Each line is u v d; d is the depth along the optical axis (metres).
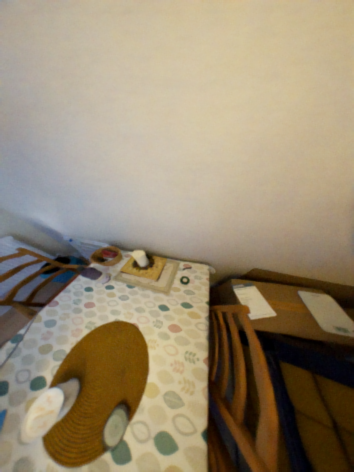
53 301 0.629
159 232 0.683
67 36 0.208
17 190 0.687
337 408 0.295
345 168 0.261
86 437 0.326
